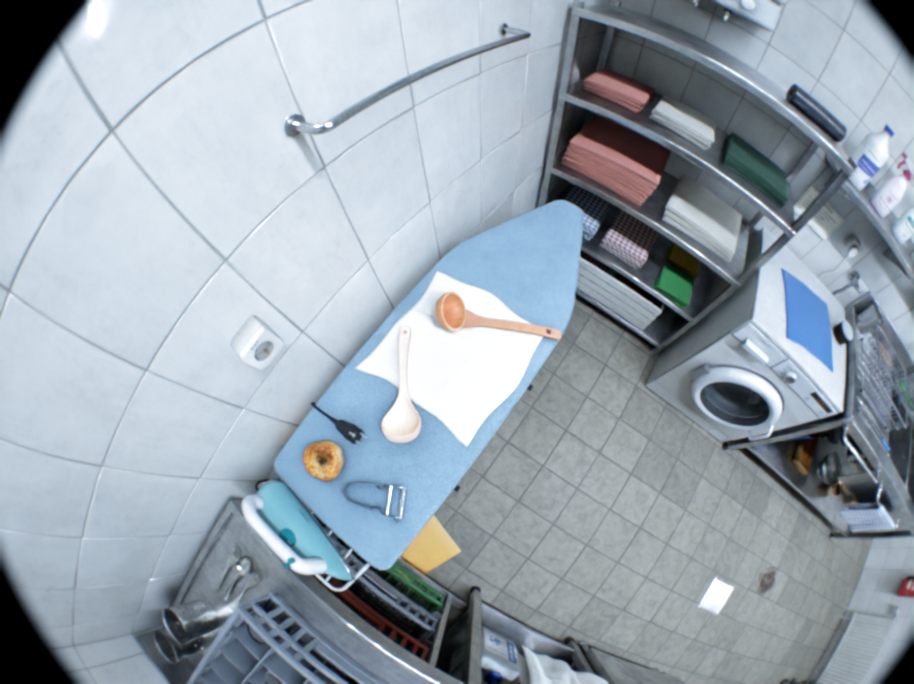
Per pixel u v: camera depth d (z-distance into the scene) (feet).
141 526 1.089
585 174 3.440
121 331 0.765
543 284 2.517
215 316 1.238
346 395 2.215
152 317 0.899
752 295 2.724
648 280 4.139
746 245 3.155
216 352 1.342
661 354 5.167
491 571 4.151
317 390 2.434
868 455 1.833
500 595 3.998
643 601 3.805
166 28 0.276
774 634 2.950
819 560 3.419
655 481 4.557
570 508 4.480
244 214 1.099
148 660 0.773
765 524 4.037
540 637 3.306
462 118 1.914
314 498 1.946
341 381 2.252
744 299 2.895
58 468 0.487
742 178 2.161
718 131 2.488
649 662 3.291
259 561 1.736
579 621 3.765
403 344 2.265
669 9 1.682
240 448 1.858
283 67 0.780
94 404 0.698
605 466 4.694
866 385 2.084
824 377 2.262
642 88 2.442
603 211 4.295
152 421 1.069
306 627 1.516
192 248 0.949
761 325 2.494
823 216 2.203
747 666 2.757
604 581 4.010
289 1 0.550
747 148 2.165
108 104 0.288
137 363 0.895
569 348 5.407
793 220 2.010
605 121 3.340
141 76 0.332
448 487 1.994
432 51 1.279
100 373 0.707
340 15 0.758
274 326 1.661
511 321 2.328
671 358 4.527
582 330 5.517
